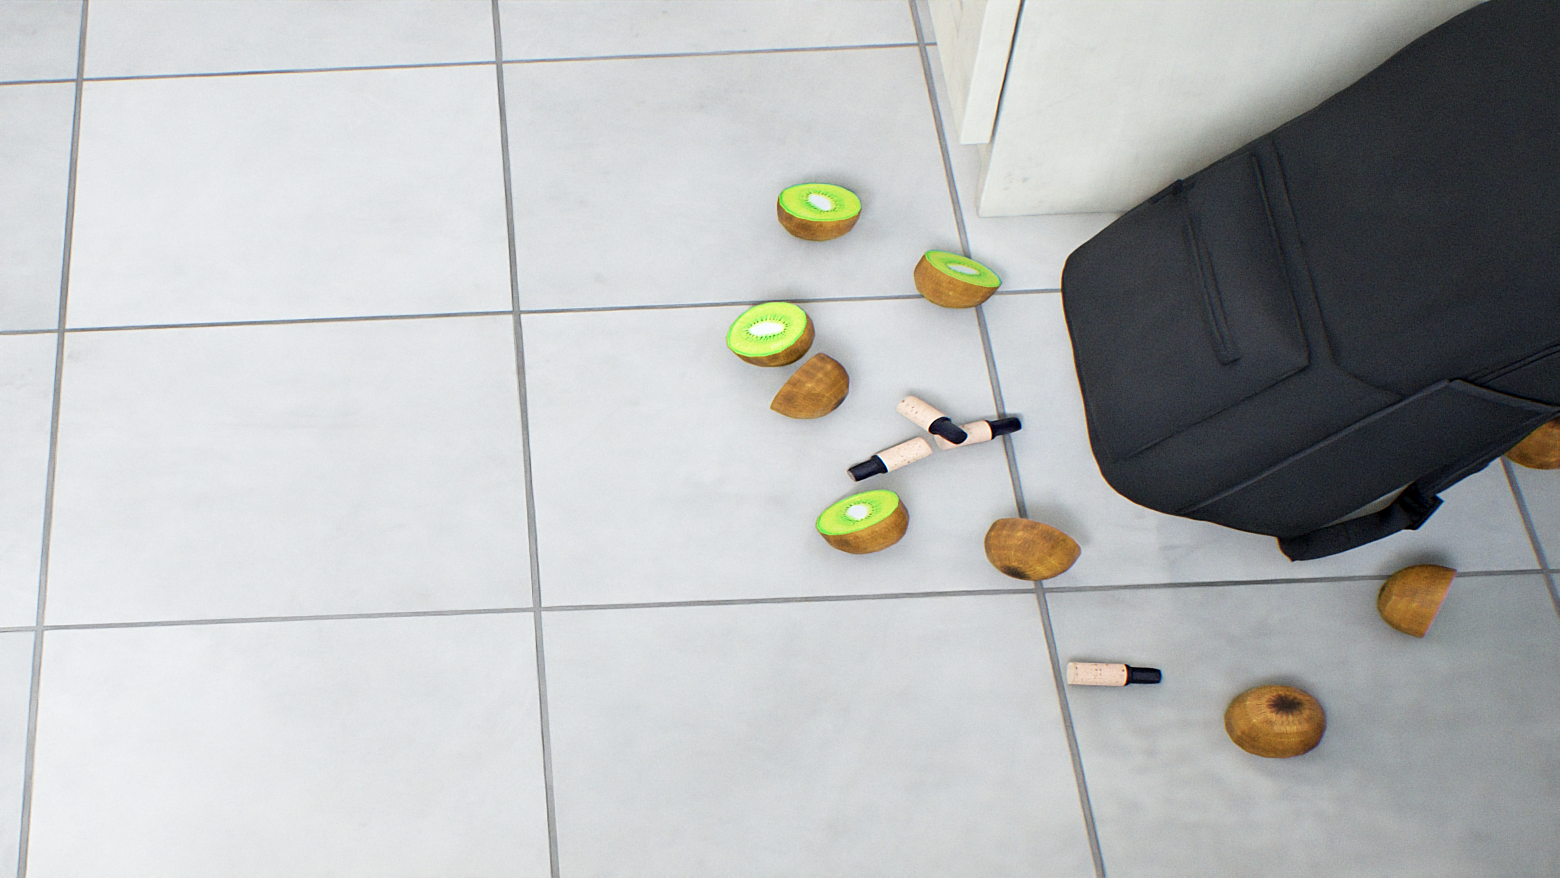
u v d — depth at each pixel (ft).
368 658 5.456
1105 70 5.666
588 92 6.470
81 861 5.186
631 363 5.923
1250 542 5.545
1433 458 5.063
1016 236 6.113
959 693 5.343
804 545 5.589
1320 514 5.263
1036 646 5.405
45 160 6.402
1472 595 5.439
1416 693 5.297
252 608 5.547
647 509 5.666
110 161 6.390
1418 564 5.493
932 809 5.178
